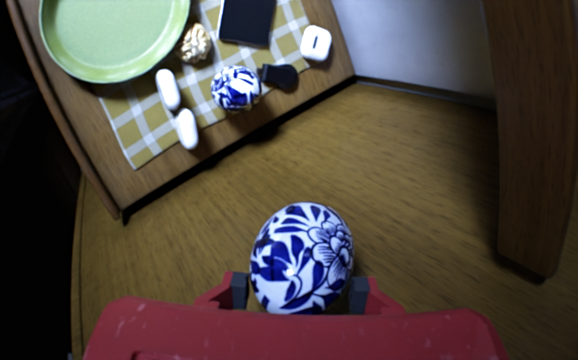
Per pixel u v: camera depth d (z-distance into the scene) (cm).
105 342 13.1
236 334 14.8
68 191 111.0
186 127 45.7
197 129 51.2
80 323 33.3
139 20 42.4
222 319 15.7
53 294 115.3
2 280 102.4
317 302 18.6
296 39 54.6
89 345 12.7
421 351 13.5
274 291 18.5
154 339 13.9
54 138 104.1
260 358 13.5
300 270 18.6
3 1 80.2
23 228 104.4
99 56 41.2
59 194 109.4
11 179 98.5
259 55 52.5
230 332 14.9
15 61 89.6
